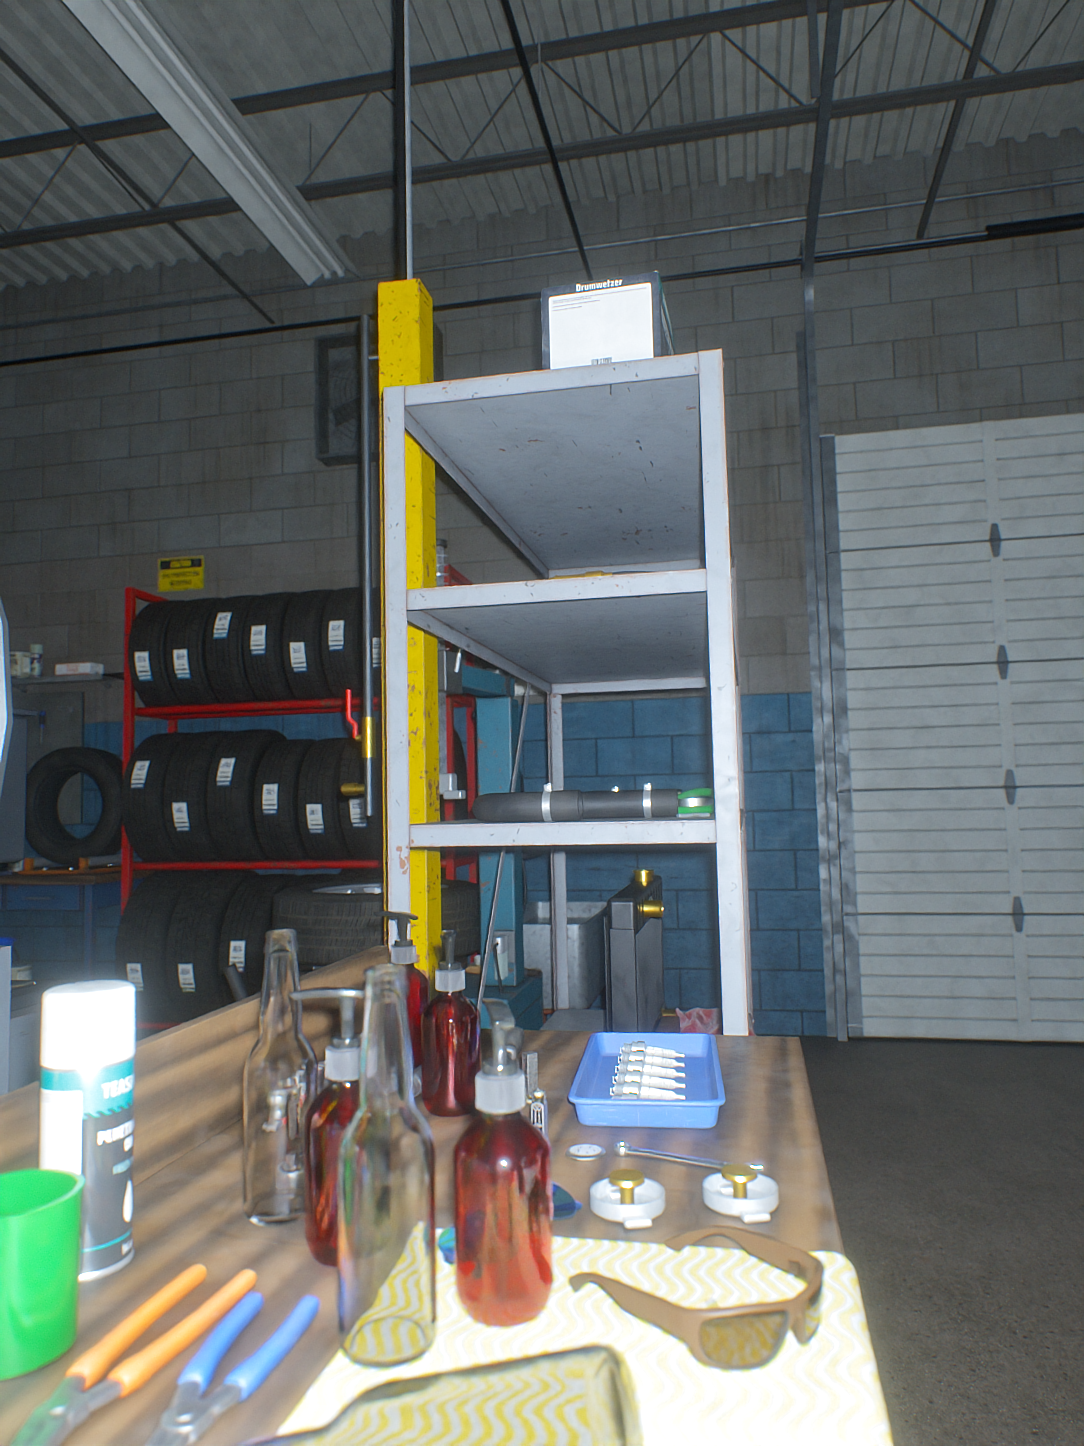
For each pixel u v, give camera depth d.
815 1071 4.408
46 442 6.271
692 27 4.326
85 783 6.031
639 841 1.510
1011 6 4.305
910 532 5.091
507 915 3.236
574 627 1.989
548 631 2.029
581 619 1.903
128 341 6.203
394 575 1.620
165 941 5.016
